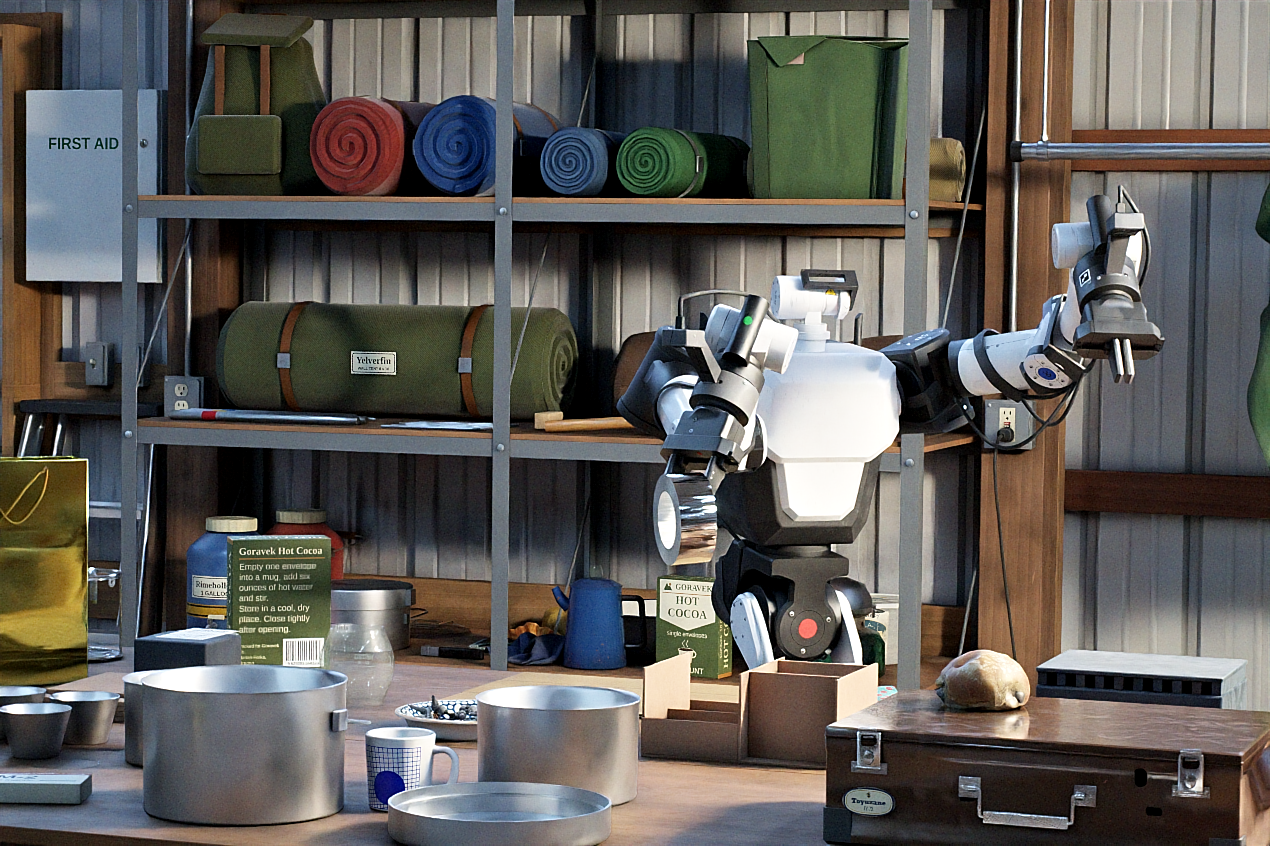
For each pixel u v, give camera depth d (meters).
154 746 3.442
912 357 4.747
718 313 4.203
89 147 7.313
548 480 7.146
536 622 7.132
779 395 4.627
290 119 6.787
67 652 4.501
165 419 6.851
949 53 6.763
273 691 3.619
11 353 7.448
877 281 6.865
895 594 6.866
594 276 7.006
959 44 6.754
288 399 7.023
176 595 7.301
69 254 7.346
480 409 6.890
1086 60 6.736
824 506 4.689
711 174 6.552
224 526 6.877
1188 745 3.208
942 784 3.266
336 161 6.646
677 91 6.997
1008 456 6.579
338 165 6.644
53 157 7.349
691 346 4.084
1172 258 6.692
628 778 3.573
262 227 7.327
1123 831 3.201
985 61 6.694
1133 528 6.750
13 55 7.406
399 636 6.775
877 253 6.862
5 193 7.432
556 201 6.411
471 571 7.225
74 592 4.500
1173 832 3.183
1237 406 6.657
